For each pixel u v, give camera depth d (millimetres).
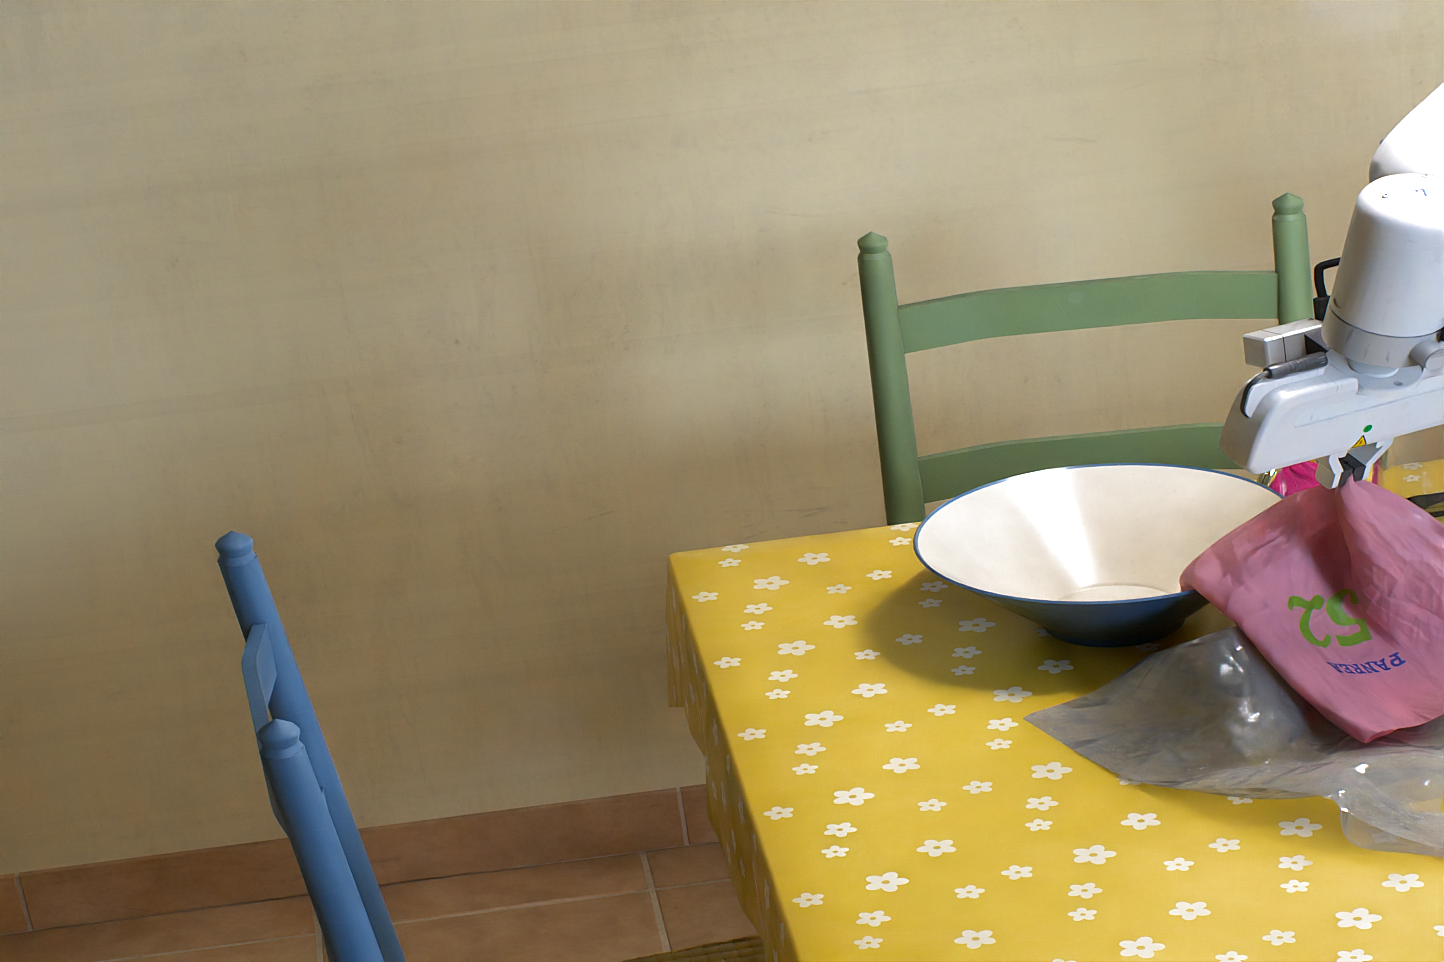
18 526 3605
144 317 3519
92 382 3543
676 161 3509
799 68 3480
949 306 3128
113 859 3792
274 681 2608
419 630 3710
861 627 2712
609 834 3838
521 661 3740
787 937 2288
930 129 3524
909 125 3520
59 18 3373
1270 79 3542
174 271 3501
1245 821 2367
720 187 3527
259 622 2602
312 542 3650
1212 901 2271
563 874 3823
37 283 3490
